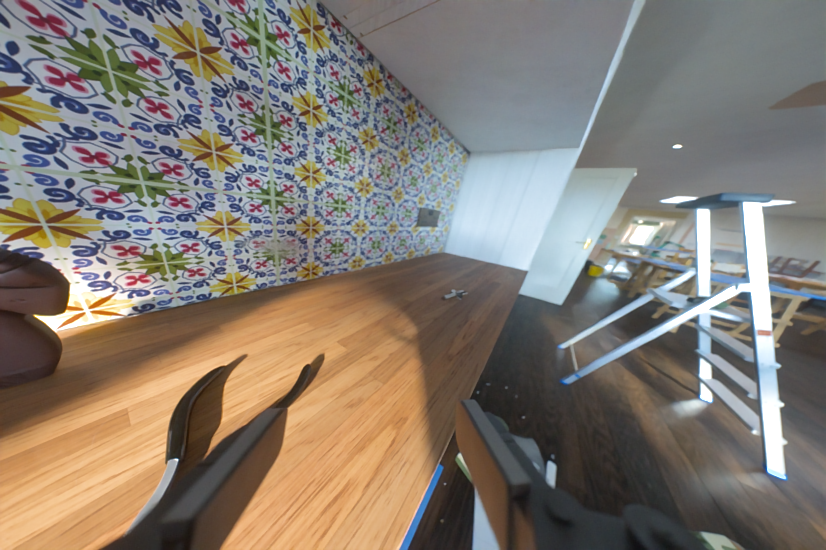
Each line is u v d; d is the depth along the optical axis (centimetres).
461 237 90.9
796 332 252.3
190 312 26.6
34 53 15.5
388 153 47.4
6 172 16.2
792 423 110.2
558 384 117.2
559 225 227.4
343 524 10.6
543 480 5.4
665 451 86.8
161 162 22.1
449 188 78.5
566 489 69.8
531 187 72.7
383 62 37.5
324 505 11.1
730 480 78.8
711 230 509.7
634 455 83.6
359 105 37.6
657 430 96.1
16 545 8.8
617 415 101.5
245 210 29.6
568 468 76.0
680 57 105.2
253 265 33.1
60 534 9.2
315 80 30.7
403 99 45.2
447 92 44.1
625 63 112.9
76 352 18.6
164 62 20.1
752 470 83.5
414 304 37.1
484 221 84.0
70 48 16.5
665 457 84.3
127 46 18.3
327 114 33.8
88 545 9.1
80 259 20.3
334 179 39.0
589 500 67.6
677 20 88.2
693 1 80.7
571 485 71.0
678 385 129.1
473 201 84.7
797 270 430.1
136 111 19.8
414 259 73.6
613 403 108.6
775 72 107.0
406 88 45.7
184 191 24.2
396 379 20.1
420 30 30.1
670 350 171.0
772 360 78.9
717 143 184.5
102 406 14.6
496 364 127.4
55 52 16.1
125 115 19.4
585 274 454.1
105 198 20.2
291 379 18.6
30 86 15.8
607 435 90.6
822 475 85.0
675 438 93.2
